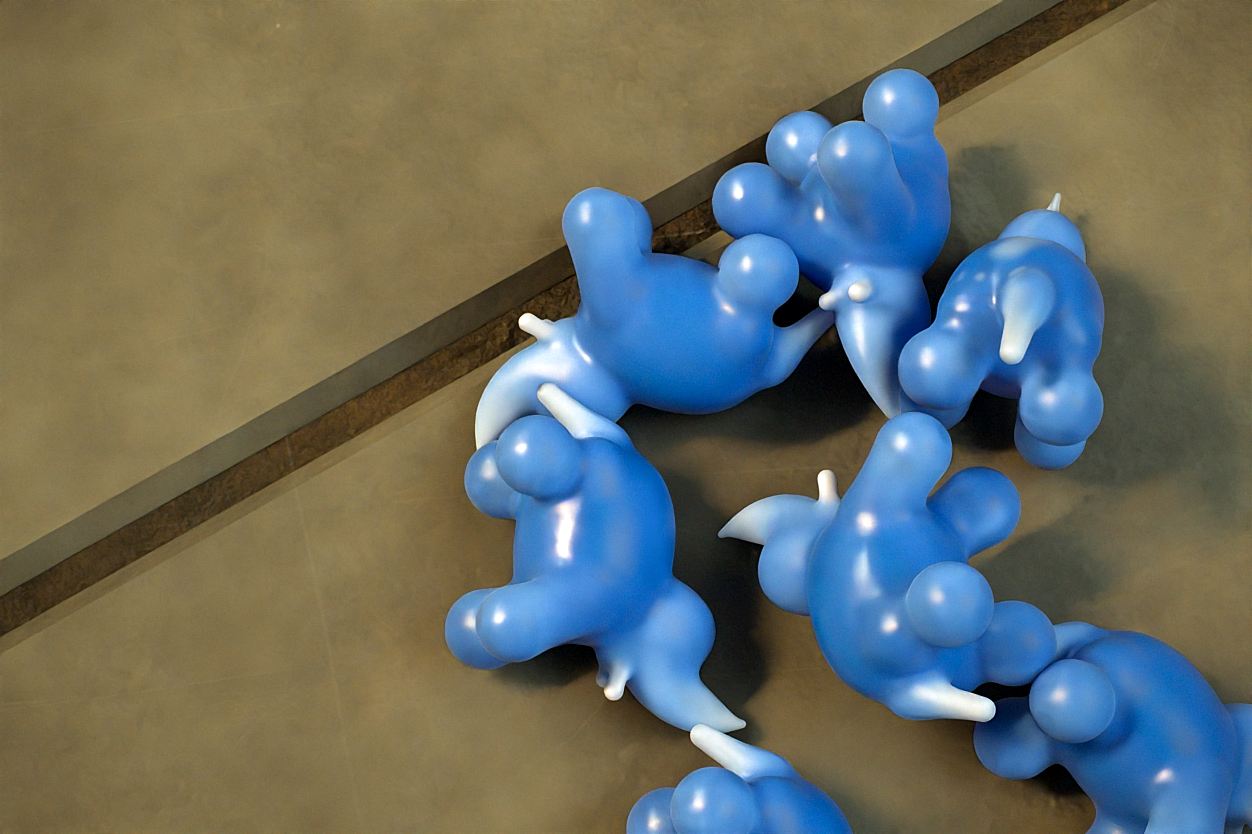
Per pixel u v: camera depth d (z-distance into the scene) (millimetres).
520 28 401
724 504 375
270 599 370
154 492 377
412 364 386
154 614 369
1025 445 367
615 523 346
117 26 401
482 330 388
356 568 371
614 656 351
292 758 362
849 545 339
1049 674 334
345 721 363
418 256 388
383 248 388
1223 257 389
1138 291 387
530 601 336
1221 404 380
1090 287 346
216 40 400
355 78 398
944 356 341
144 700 364
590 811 359
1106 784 341
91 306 384
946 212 370
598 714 364
